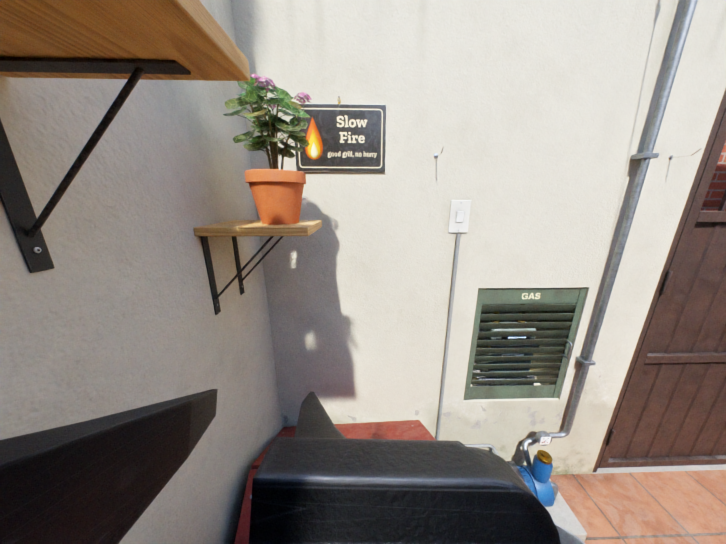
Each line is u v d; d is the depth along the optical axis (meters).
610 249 0.949
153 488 0.069
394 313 0.998
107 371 0.359
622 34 0.757
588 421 1.186
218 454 0.633
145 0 0.157
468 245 0.928
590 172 0.867
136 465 0.064
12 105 0.262
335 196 0.865
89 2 0.159
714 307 1.053
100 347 0.349
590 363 1.039
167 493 0.467
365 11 0.723
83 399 0.327
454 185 0.866
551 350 1.083
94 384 0.341
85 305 0.331
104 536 0.057
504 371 1.152
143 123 0.420
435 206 0.885
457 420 1.161
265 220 0.599
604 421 1.189
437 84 0.780
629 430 1.242
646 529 1.069
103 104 0.355
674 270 0.985
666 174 0.877
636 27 0.753
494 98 0.795
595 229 0.925
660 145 0.849
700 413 1.224
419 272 0.952
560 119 0.818
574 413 1.117
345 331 1.014
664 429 1.247
